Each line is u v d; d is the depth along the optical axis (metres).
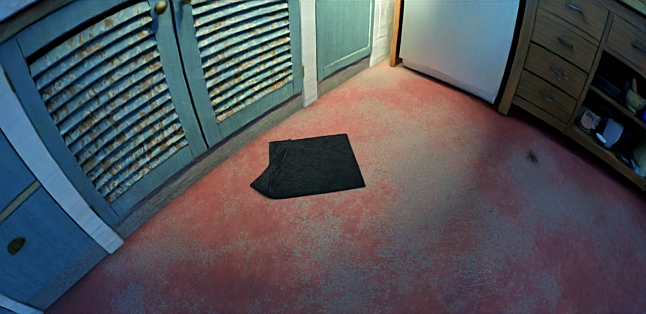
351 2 0.987
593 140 0.688
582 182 0.656
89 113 0.346
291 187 0.734
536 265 0.453
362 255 0.571
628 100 0.466
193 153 0.678
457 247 0.561
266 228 0.629
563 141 0.889
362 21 1.119
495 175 0.749
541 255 0.473
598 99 0.834
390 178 0.763
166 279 0.467
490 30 0.870
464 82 1.114
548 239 0.507
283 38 0.792
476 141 0.893
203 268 0.516
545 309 0.337
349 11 1.006
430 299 0.460
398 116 1.012
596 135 0.673
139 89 0.455
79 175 0.352
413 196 0.707
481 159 0.814
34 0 0.125
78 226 0.359
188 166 0.690
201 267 0.517
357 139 0.903
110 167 0.444
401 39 1.232
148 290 0.426
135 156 0.503
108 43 0.331
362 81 1.238
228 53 0.643
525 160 0.797
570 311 0.294
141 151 0.517
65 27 0.220
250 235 0.609
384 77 1.279
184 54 0.527
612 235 0.409
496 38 0.869
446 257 0.544
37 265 0.221
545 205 0.612
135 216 0.553
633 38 0.311
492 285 0.451
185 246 0.557
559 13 0.568
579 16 0.494
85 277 0.375
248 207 0.678
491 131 0.944
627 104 0.480
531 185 0.693
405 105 1.076
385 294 0.486
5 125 0.146
